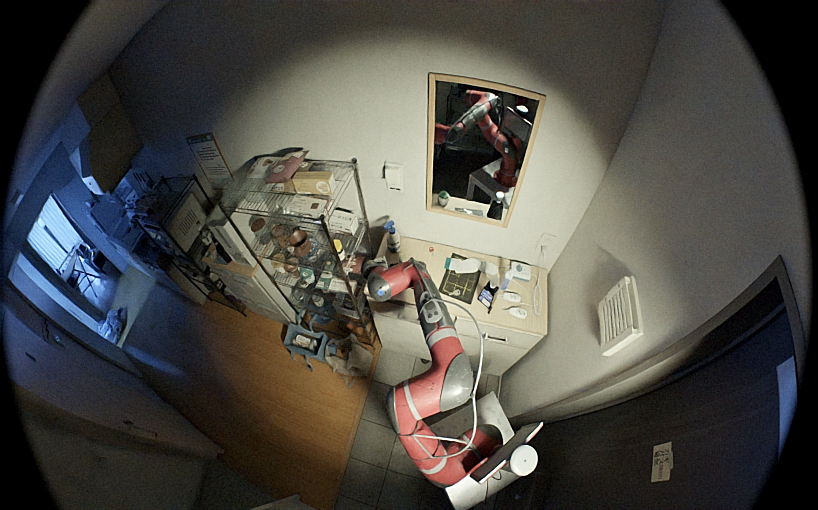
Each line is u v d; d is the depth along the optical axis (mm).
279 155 1211
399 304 1314
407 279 891
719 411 240
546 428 1201
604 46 454
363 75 800
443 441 1138
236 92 909
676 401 406
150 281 2601
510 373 1721
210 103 964
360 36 674
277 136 1108
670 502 272
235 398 1930
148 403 1401
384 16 603
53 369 444
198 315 2336
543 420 1209
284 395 1964
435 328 710
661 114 416
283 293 1758
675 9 189
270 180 1002
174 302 2424
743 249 186
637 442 510
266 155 1226
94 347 1296
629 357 541
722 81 150
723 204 237
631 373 506
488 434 826
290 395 1965
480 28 572
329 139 1076
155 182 1677
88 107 599
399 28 632
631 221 620
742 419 160
